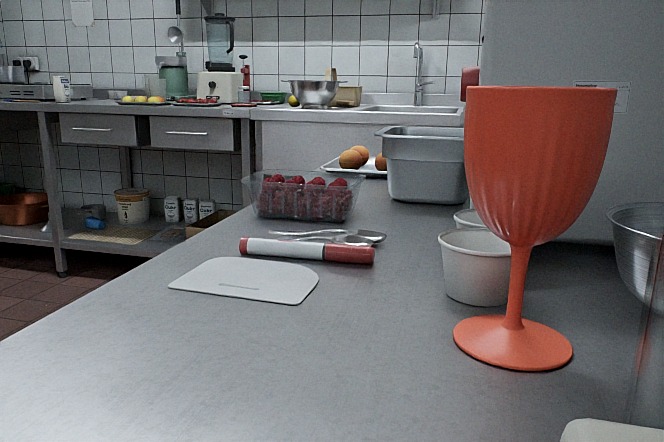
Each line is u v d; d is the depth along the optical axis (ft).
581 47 1.642
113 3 10.123
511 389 1.019
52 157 8.742
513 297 1.163
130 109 7.995
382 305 1.393
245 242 1.761
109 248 8.819
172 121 7.956
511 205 1.025
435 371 1.079
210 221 9.601
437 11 8.692
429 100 9.023
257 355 1.132
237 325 1.269
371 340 1.204
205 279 1.539
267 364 1.097
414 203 2.567
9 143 11.514
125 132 8.204
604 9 1.603
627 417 0.939
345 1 9.037
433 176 2.478
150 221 10.410
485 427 0.907
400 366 1.096
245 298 1.420
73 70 10.688
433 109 8.768
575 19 1.628
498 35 1.693
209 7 9.589
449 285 1.437
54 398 0.971
